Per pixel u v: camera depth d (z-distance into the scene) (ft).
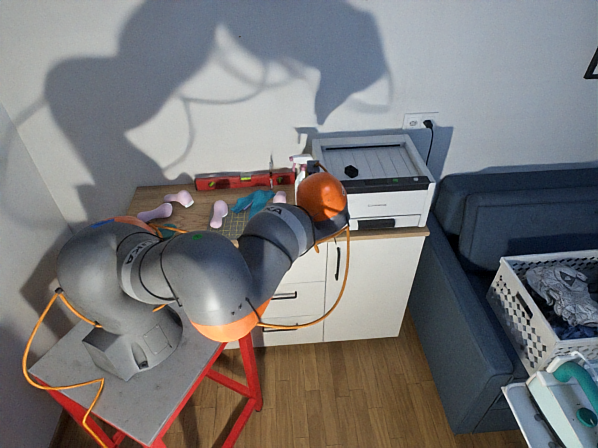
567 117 5.577
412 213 4.815
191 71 4.770
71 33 4.392
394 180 4.552
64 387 3.295
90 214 6.090
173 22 4.398
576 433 2.659
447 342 5.394
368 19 4.528
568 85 5.252
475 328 4.719
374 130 5.490
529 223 5.455
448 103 5.300
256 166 5.737
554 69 5.090
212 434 5.632
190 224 5.135
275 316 5.937
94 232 3.040
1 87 4.722
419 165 4.819
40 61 4.561
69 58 4.564
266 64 4.781
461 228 5.829
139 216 5.088
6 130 4.900
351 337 6.479
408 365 6.385
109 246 3.012
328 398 6.000
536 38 4.809
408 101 5.239
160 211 5.101
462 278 5.302
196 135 5.338
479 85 5.162
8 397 4.648
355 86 5.048
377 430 5.638
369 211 4.742
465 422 5.149
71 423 5.771
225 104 5.079
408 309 7.215
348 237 3.251
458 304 5.027
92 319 4.169
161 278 2.366
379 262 5.302
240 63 4.751
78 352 3.876
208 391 6.111
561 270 4.982
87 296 3.000
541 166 6.123
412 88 5.122
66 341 3.972
